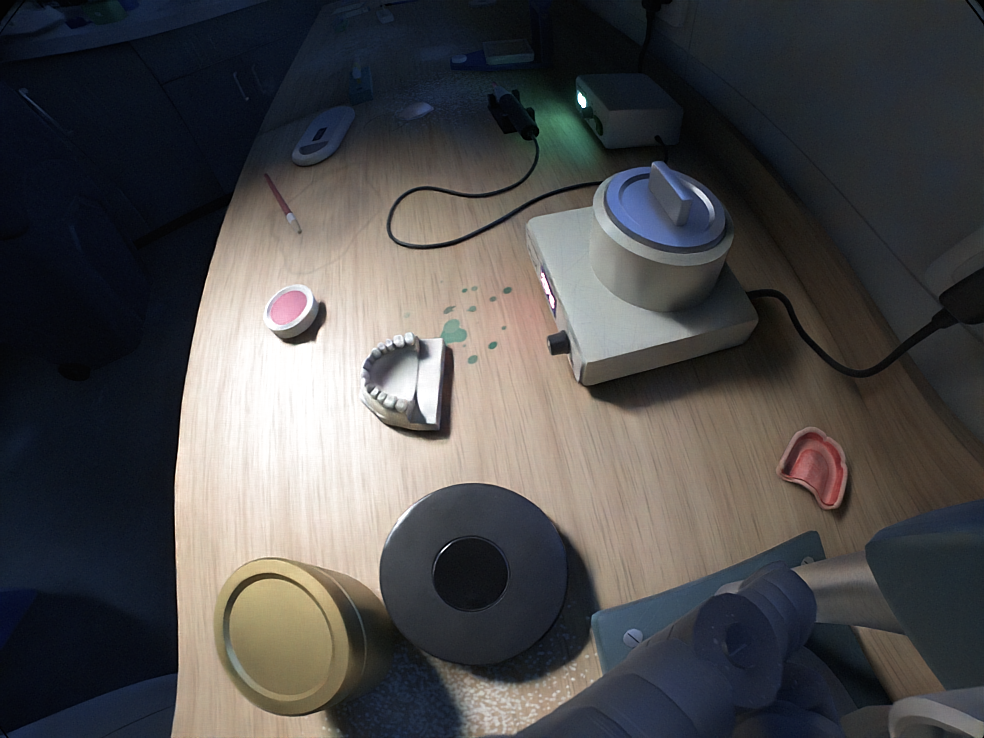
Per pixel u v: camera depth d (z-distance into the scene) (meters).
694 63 0.432
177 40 1.112
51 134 1.075
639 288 0.299
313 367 0.374
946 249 0.218
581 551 0.284
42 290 1.064
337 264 0.430
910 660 0.212
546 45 0.562
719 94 0.413
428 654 0.259
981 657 0.063
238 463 0.338
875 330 0.273
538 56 0.609
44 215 0.998
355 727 0.233
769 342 0.340
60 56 1.091
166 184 1.570
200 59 1.178
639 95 0.438
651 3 0.408
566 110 0.531
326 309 0.403
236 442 0.347
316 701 0.182
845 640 0.201
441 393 0.346
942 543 0.065
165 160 1.467
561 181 0.455
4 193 0.894
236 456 0.341
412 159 0.503
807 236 0.335
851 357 0.310
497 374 0.353
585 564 0.279
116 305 1.321
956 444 0.220
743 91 0.368
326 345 0.384
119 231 1.387
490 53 0.605
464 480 0.316
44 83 1.136
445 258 0.416
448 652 0.234
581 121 0.514
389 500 0.314
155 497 1.180
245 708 0.239
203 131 1.427
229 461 0.340
